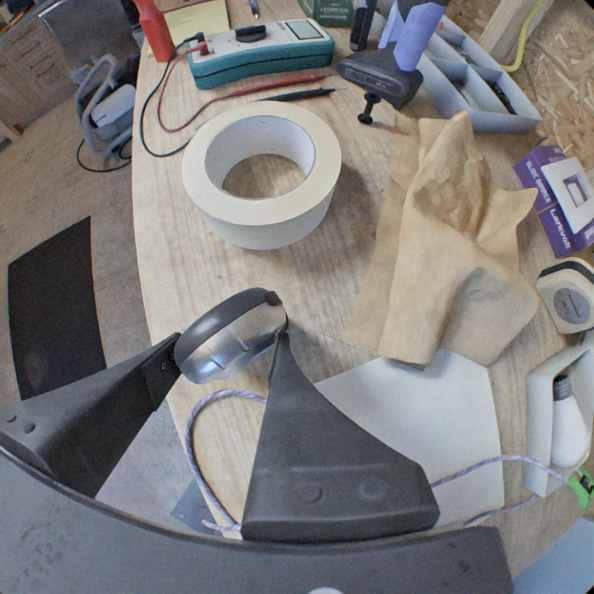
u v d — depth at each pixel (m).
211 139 0.177
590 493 0.160
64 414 0.055
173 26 0.264
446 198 0.201
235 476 0.190
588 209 0.173
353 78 0.237
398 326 0.183
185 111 0.239
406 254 0.189
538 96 0.260
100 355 1.021
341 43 0.264
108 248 1.096
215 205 0.169
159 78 0.250
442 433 0.197
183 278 0.213
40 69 0.837
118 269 1.083
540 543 0.167
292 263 0.216
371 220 0.223
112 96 0.907
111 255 1.092
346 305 0.212
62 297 1.052
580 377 0.187
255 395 0.196
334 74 0.251
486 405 0.201
